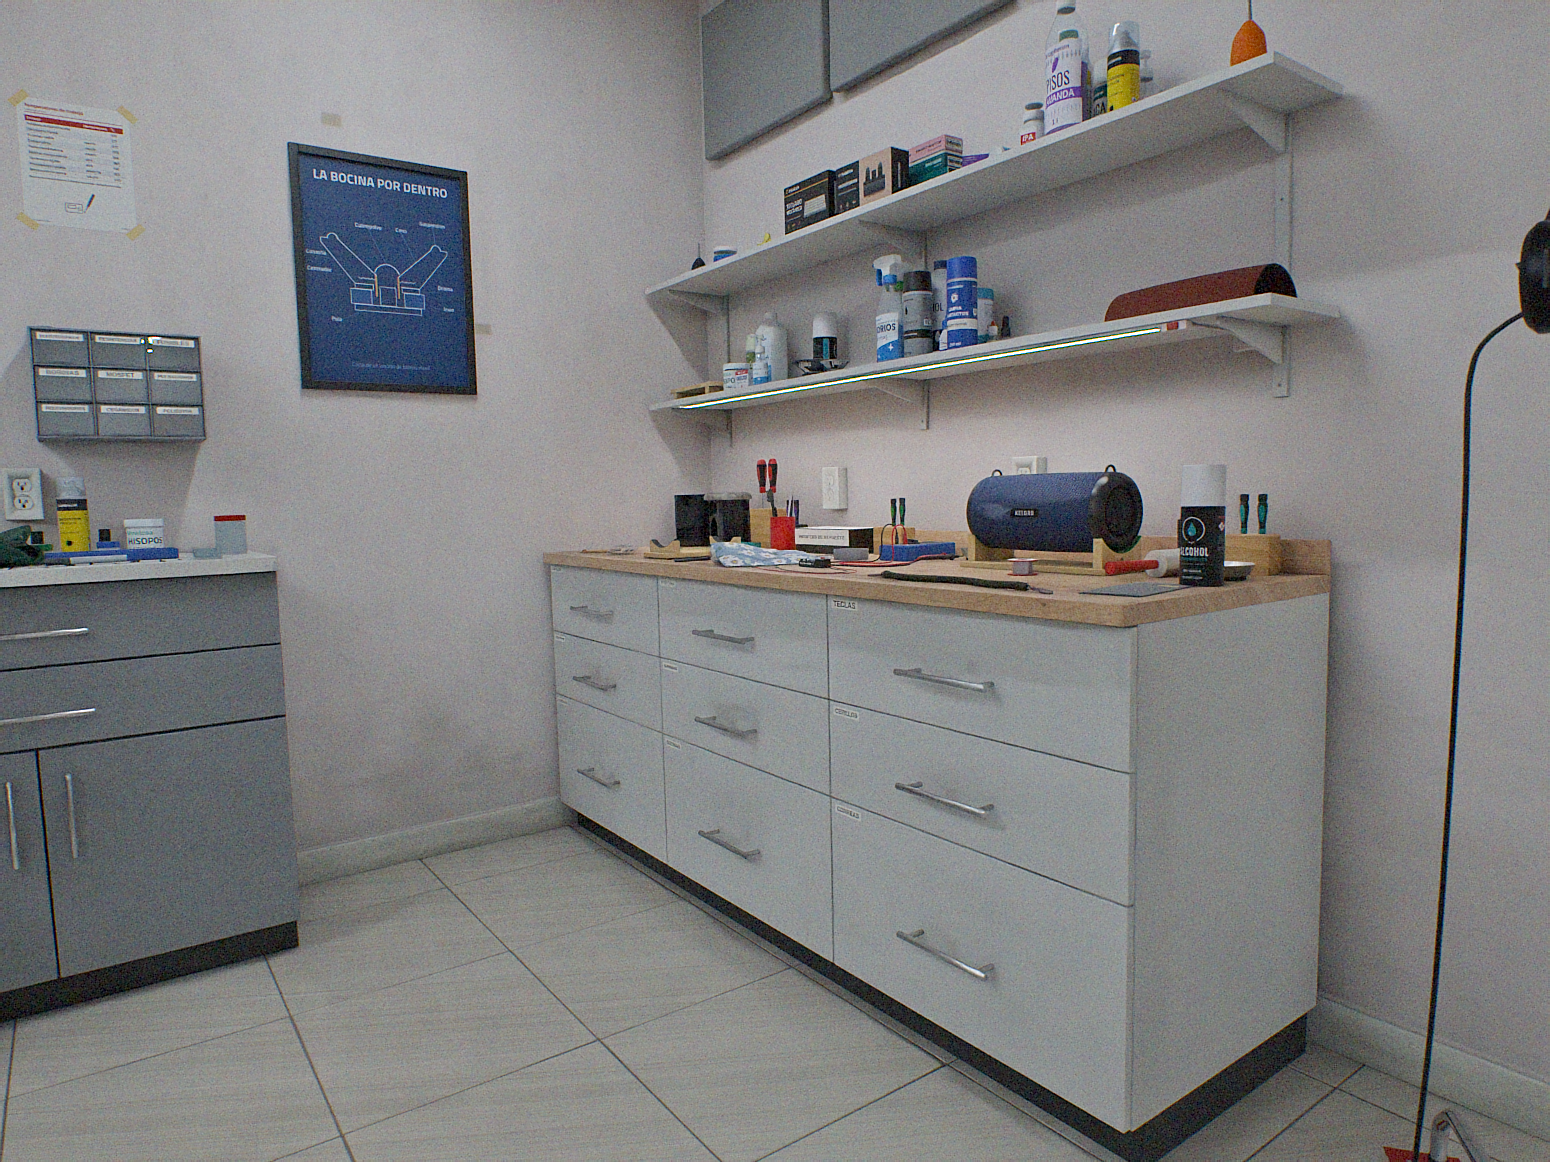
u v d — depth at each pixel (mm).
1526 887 1462
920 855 1688
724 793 2199
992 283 2227
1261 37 1533
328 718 2593
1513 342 1429
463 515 2776
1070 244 2048
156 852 1994
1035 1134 1511
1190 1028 1466
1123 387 1971
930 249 2376
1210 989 1493
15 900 1858
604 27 2940
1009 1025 1546
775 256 2599
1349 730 1659
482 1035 1831
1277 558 1669
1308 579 1600
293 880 2152
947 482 2386
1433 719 1552
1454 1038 1556
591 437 2994
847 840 1850
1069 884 1431
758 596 2034
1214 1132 1502
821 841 1916
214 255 2376
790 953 2122
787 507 2777
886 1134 1521
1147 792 1360
